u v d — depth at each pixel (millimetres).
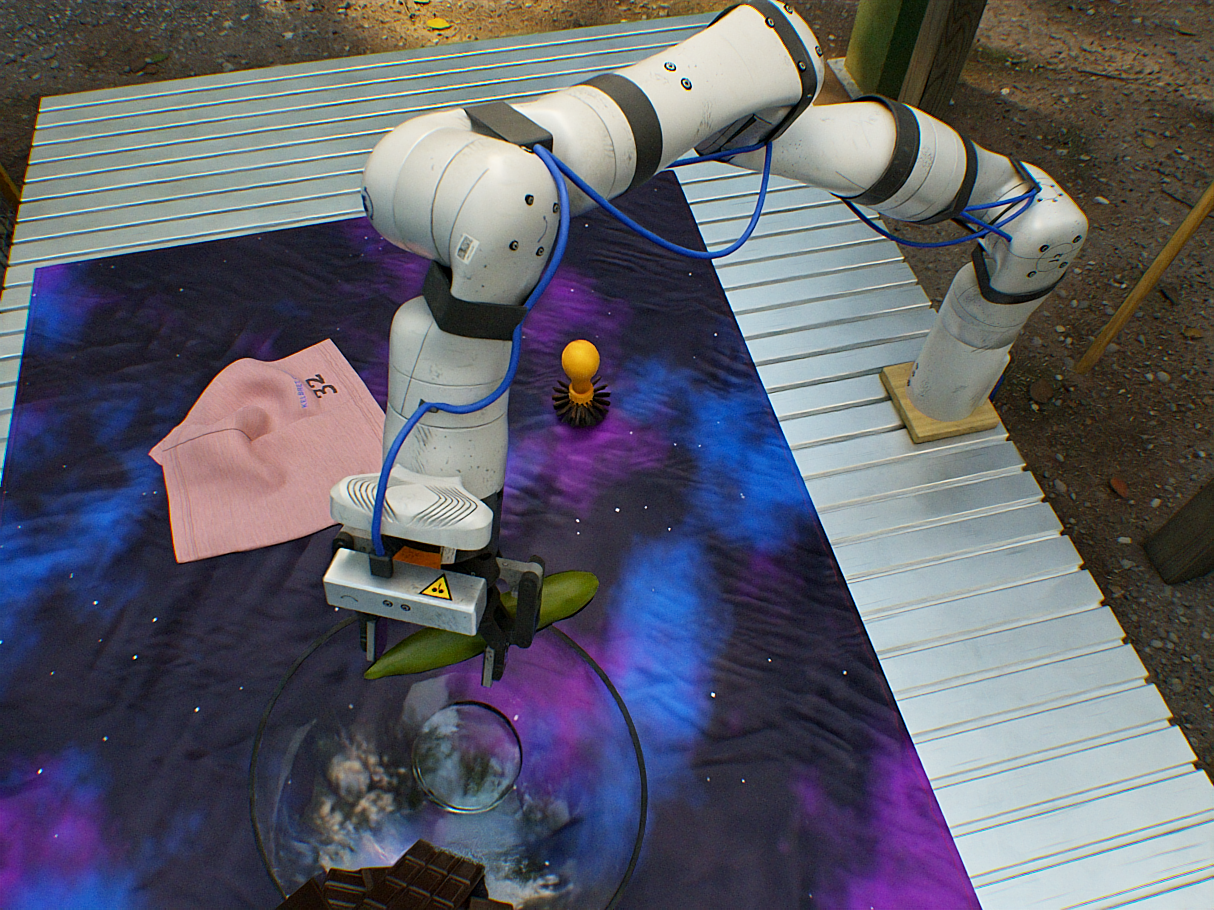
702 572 1036
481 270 443
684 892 848
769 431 1149
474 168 429
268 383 1153
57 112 1510
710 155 658
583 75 1577
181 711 940
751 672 970
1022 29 2999
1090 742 942
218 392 1142
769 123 660
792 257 1327
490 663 609
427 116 473
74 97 1534
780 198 1400
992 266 1006
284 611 1005
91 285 1283
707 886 851
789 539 1061
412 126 460
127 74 2814
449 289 454
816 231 1358
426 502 487
